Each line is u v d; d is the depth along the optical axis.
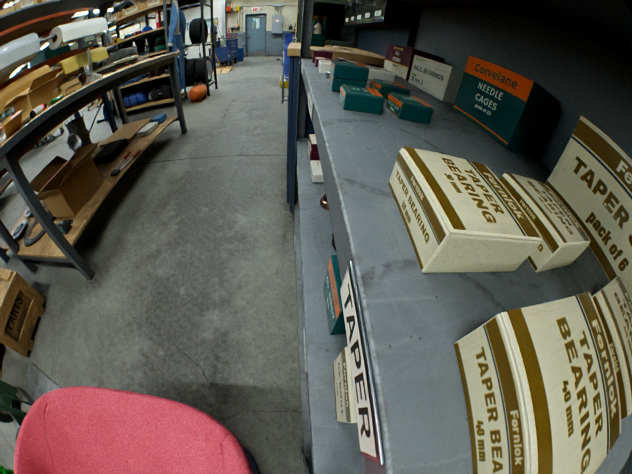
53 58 0.674
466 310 0.096
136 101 2.729
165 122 1.871
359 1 0.818
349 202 0.140
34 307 0.684
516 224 0.094
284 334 0.921
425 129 0.255
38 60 0.594
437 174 0.114
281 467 0.574
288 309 0.997
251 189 1.529
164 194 1.459
